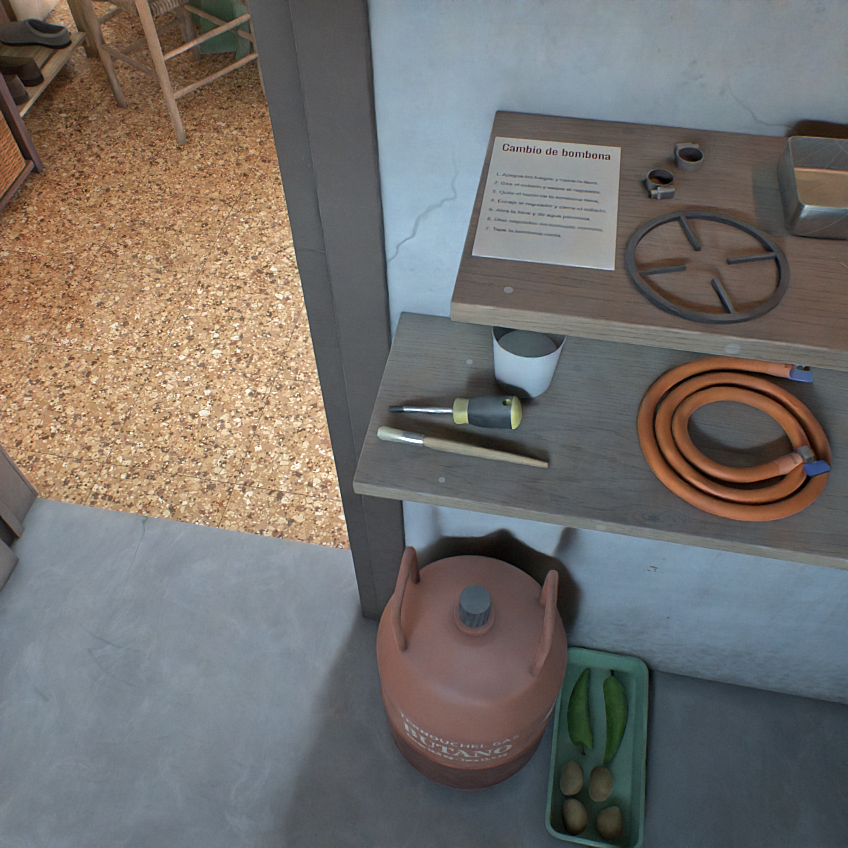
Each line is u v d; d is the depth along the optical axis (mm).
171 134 2769
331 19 674
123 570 1814
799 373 854
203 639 1716
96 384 2131
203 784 1548
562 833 1482
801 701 1613
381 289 916
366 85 717
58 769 1569
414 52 696
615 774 1539
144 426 2047
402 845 1479
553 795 1520
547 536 1309
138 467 1975
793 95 663
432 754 1314
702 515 785
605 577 1382
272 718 1617
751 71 654
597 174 665
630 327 571
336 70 711
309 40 693
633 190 654
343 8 665
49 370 2163
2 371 2164
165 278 2358
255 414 2061
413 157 782
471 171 782
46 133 2788
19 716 1630
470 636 1191
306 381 2121
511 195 652
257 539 1852
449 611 1215
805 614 1350
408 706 1216
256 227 2480
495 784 1450
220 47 2930
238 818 1511
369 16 679
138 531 1871
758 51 640
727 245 614
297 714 1620
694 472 797
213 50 2929
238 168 2651
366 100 729
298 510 1895
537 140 693
